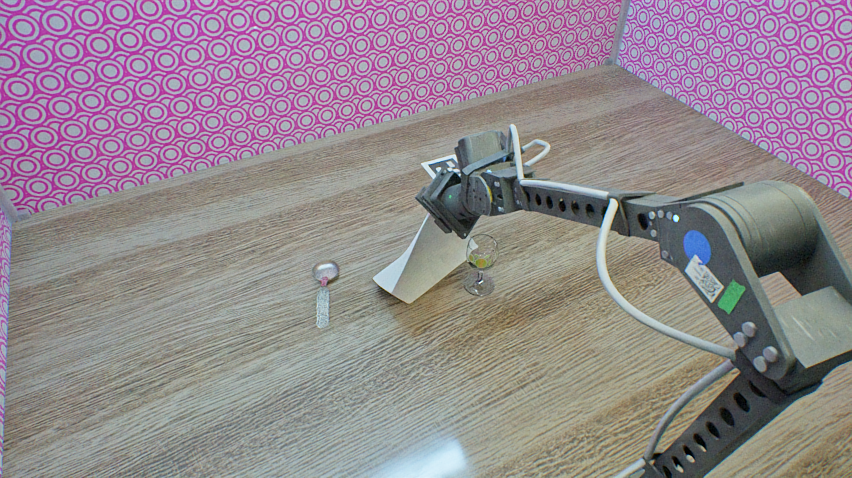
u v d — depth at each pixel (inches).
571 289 44.87
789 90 55.49
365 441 35.31
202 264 46.87
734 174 56.43
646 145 60.30
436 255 47.00
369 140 60.92
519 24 64.66
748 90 59.35
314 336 41.37
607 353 40.30
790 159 57.60
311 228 50.25
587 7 67.86
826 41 51.11
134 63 48.26
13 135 47.20
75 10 44.06
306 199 53.32
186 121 53.32
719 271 15.67
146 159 53.69
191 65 50.54
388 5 55.89
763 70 57.22
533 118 64.40
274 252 47.95
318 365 39.50
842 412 36.87
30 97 46.14
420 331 41.73
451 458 34.50
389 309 43.30
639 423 36.26
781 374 14.53
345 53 56.77
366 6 54.89
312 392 37.90
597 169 57.02
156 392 37.88
